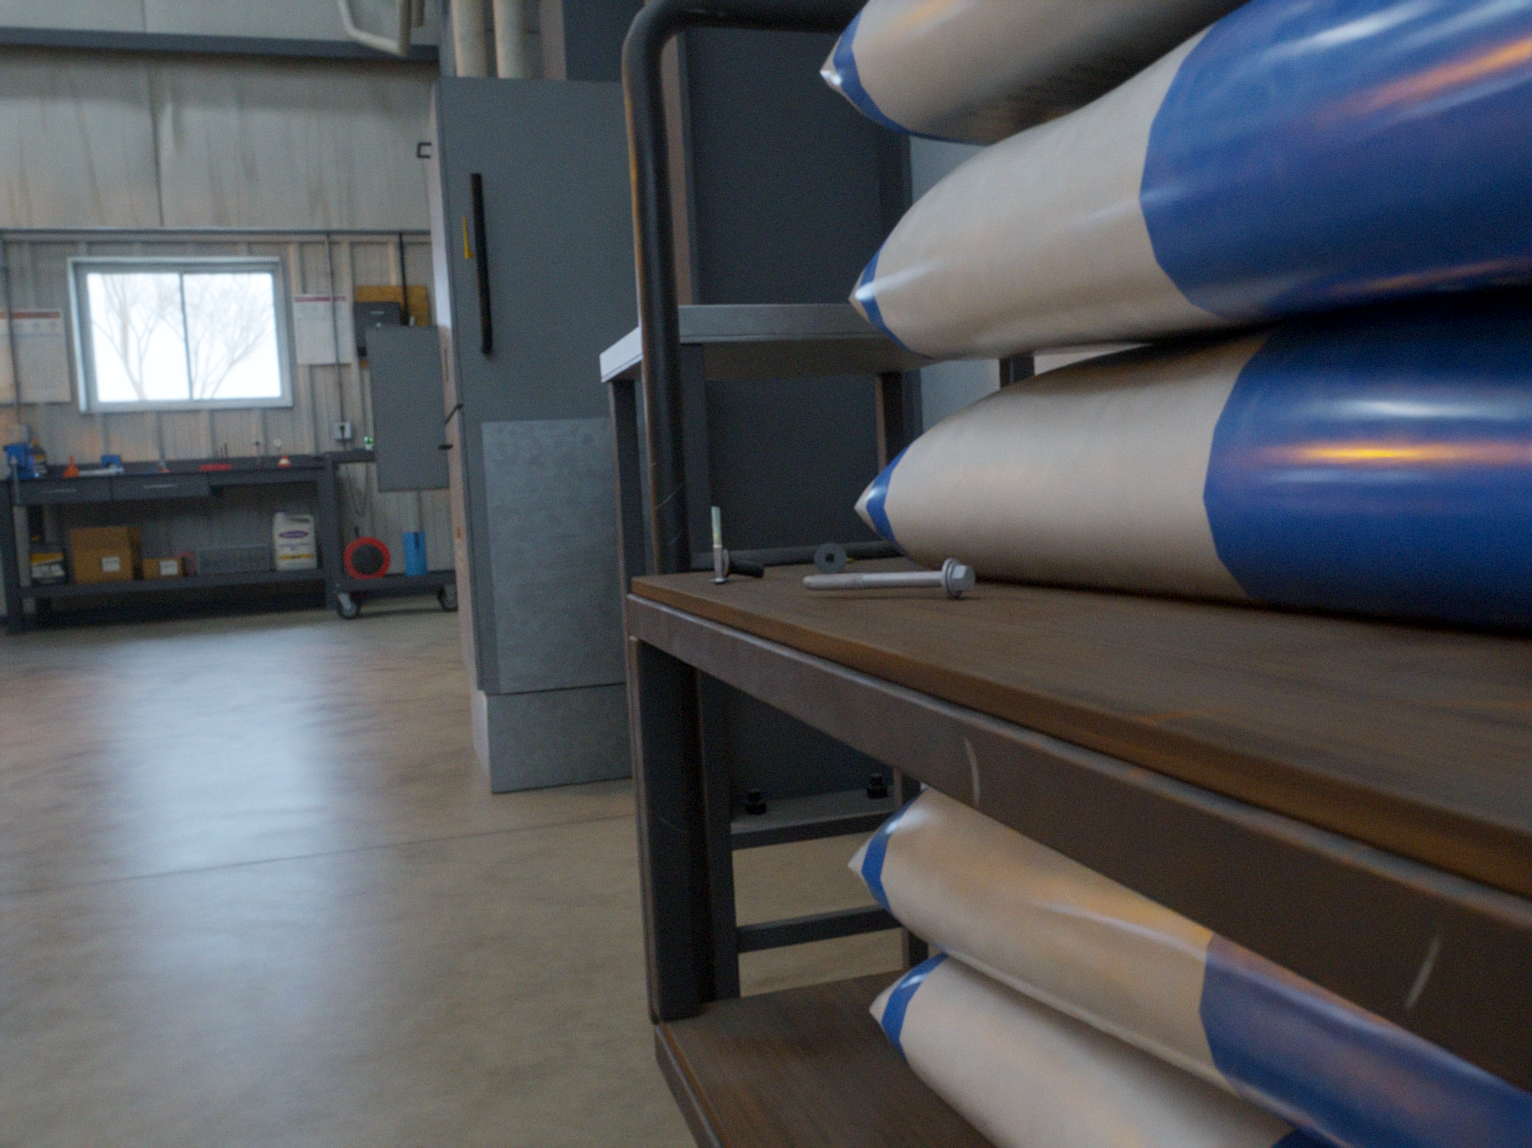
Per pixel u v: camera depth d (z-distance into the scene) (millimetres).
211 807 2542
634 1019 1401
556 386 2514
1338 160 345
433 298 8282
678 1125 1160
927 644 445
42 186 7693
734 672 628
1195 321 478
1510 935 191
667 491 916
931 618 528
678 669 897
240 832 2327
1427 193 321
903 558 950
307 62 8117
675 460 916
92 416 7731
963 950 663
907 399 2214
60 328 7642
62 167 7715
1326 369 426
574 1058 1311
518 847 2126
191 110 7909
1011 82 625
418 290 8216
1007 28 590
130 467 7775
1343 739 259
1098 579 577
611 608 2537
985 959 640
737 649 619
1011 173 567
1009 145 597
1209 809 263
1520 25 284
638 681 888
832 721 489
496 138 2453
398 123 8281
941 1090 723
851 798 2255
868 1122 750
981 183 595
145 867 2125
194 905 1901
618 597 2540
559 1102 1217
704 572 913
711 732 1064
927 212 650
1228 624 455
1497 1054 195
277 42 7902
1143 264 460
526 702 2532
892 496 723
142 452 7831
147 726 3597
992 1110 661
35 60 7660
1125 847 294
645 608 840
